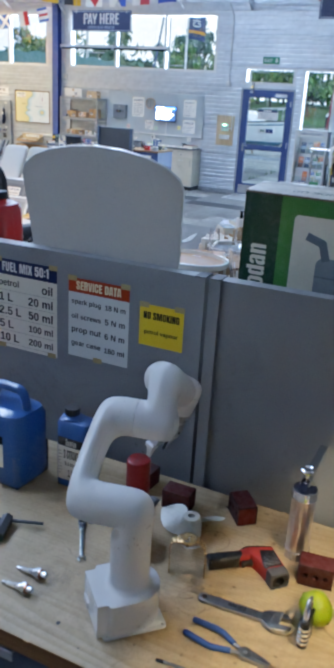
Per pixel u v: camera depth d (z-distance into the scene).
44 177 1.750
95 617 1.241
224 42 13.407
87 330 1.817
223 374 1.669
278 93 13.281
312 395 1.579
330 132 12.818
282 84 13.139
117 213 1.695
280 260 1.650
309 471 1.419
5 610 1.297
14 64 15.708
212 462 1.762
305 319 1.531
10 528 1.540
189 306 1.656
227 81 13.560
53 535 1.524
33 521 1.543
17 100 15.958
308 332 1.537
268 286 1.568
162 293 1.679
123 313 1.749
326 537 1.575
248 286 1.570
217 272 4.318
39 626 1.263
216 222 10.687
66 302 1.822
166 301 1.681
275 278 1.671
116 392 1.836
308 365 1.561
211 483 1.783
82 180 1.700
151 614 1.267
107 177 1.663
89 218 1.741
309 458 1.631
